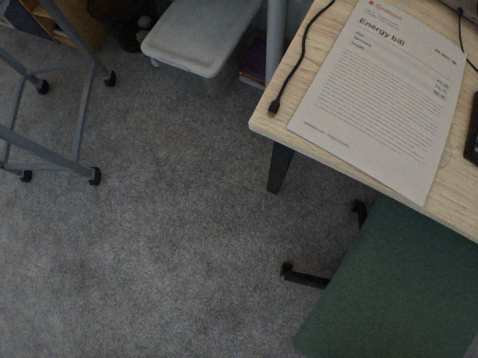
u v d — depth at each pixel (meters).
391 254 0.615
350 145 0.400
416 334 0.573
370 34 0.435
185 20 1.004
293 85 0.423
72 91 1.251
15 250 1.111
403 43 0.431
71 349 1.020
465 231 0.373
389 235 0.623
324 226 1.098
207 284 1.071
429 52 0.426
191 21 1.002
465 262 0.599
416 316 0.582
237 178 1.144
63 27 0.814
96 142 1.194
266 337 1.024
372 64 0.424
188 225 1.115
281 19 0.598
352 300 0.599
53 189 1.161
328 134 0.404
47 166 0.969
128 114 1.212
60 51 1.306
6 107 1.261
